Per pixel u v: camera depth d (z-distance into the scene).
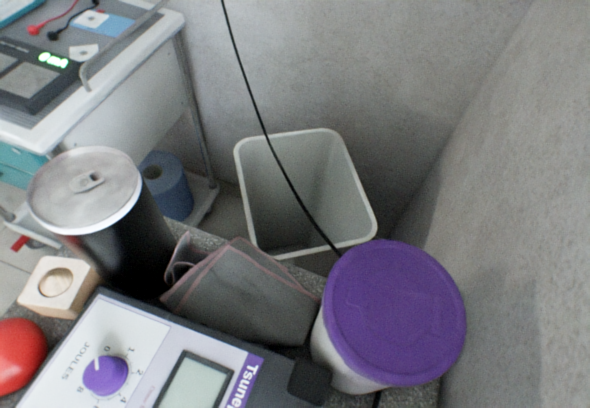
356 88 0.858
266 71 0.914
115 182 0.287
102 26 0.720
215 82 1.011
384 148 0.985
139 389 0.288
